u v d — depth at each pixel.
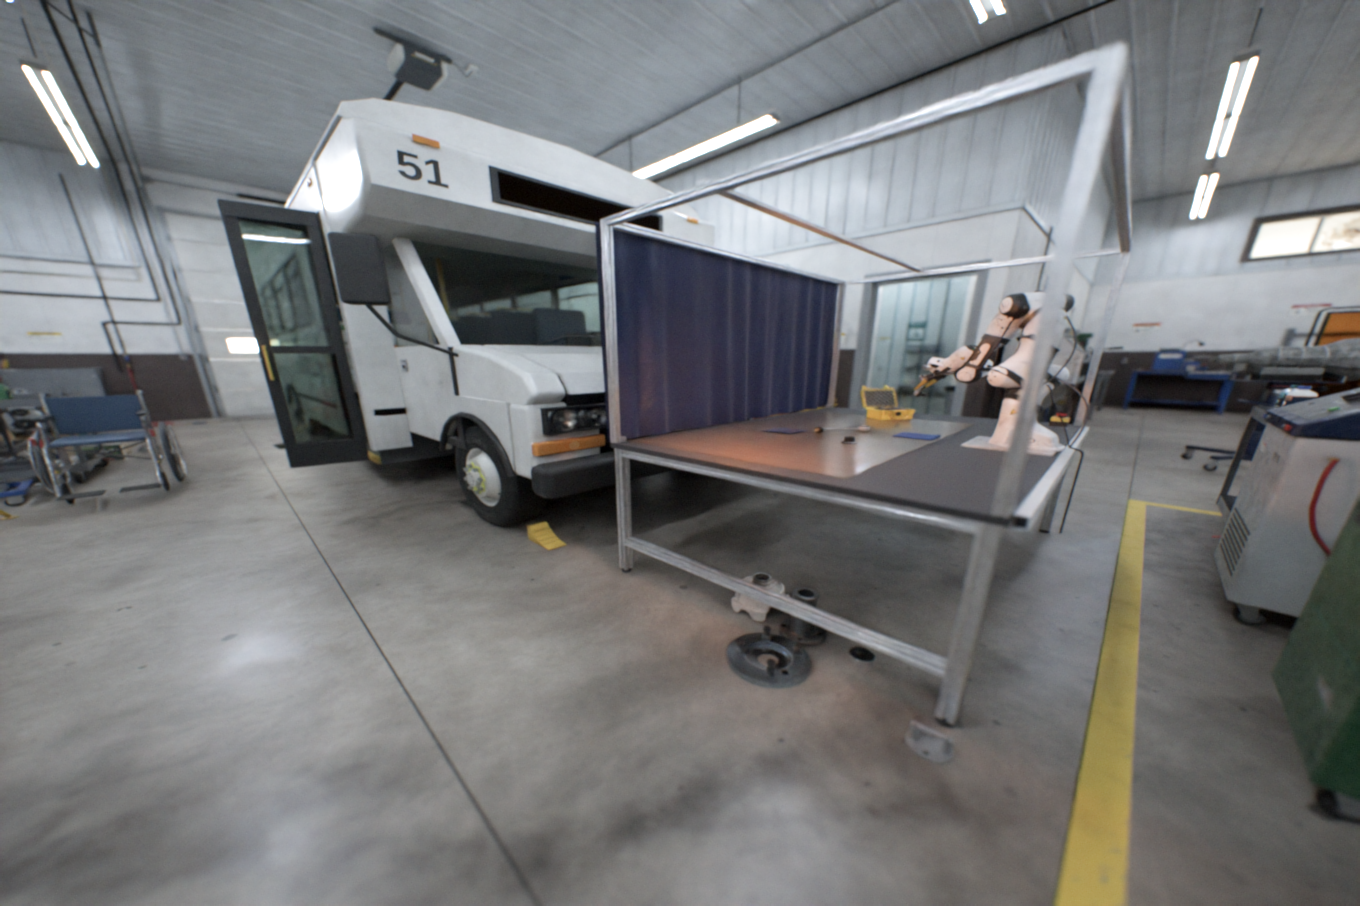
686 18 3.651
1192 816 0.928
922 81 4.402
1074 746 1.096
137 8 3.509
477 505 2.613
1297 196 6.826
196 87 4.547
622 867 0.839
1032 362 0.868
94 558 2.162
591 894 0.797
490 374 2.115
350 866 0.842
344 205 2.329
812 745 1.102
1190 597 1.774
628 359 1.837
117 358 6.558
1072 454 1.636
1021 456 0.913
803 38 3.884
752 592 1.505
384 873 0.831
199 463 4.153
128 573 2.008
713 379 2.252
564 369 2.078
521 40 3.895
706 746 1.100
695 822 0.920
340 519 2.678
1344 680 0.901
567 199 2.703
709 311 2.120
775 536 2.398
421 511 2.814
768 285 2.394
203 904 0.784
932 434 1.993
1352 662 0.894
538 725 1.165
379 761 1.063
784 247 5.733
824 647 1.475
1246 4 3.524
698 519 2.656
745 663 1.369
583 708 1.222
